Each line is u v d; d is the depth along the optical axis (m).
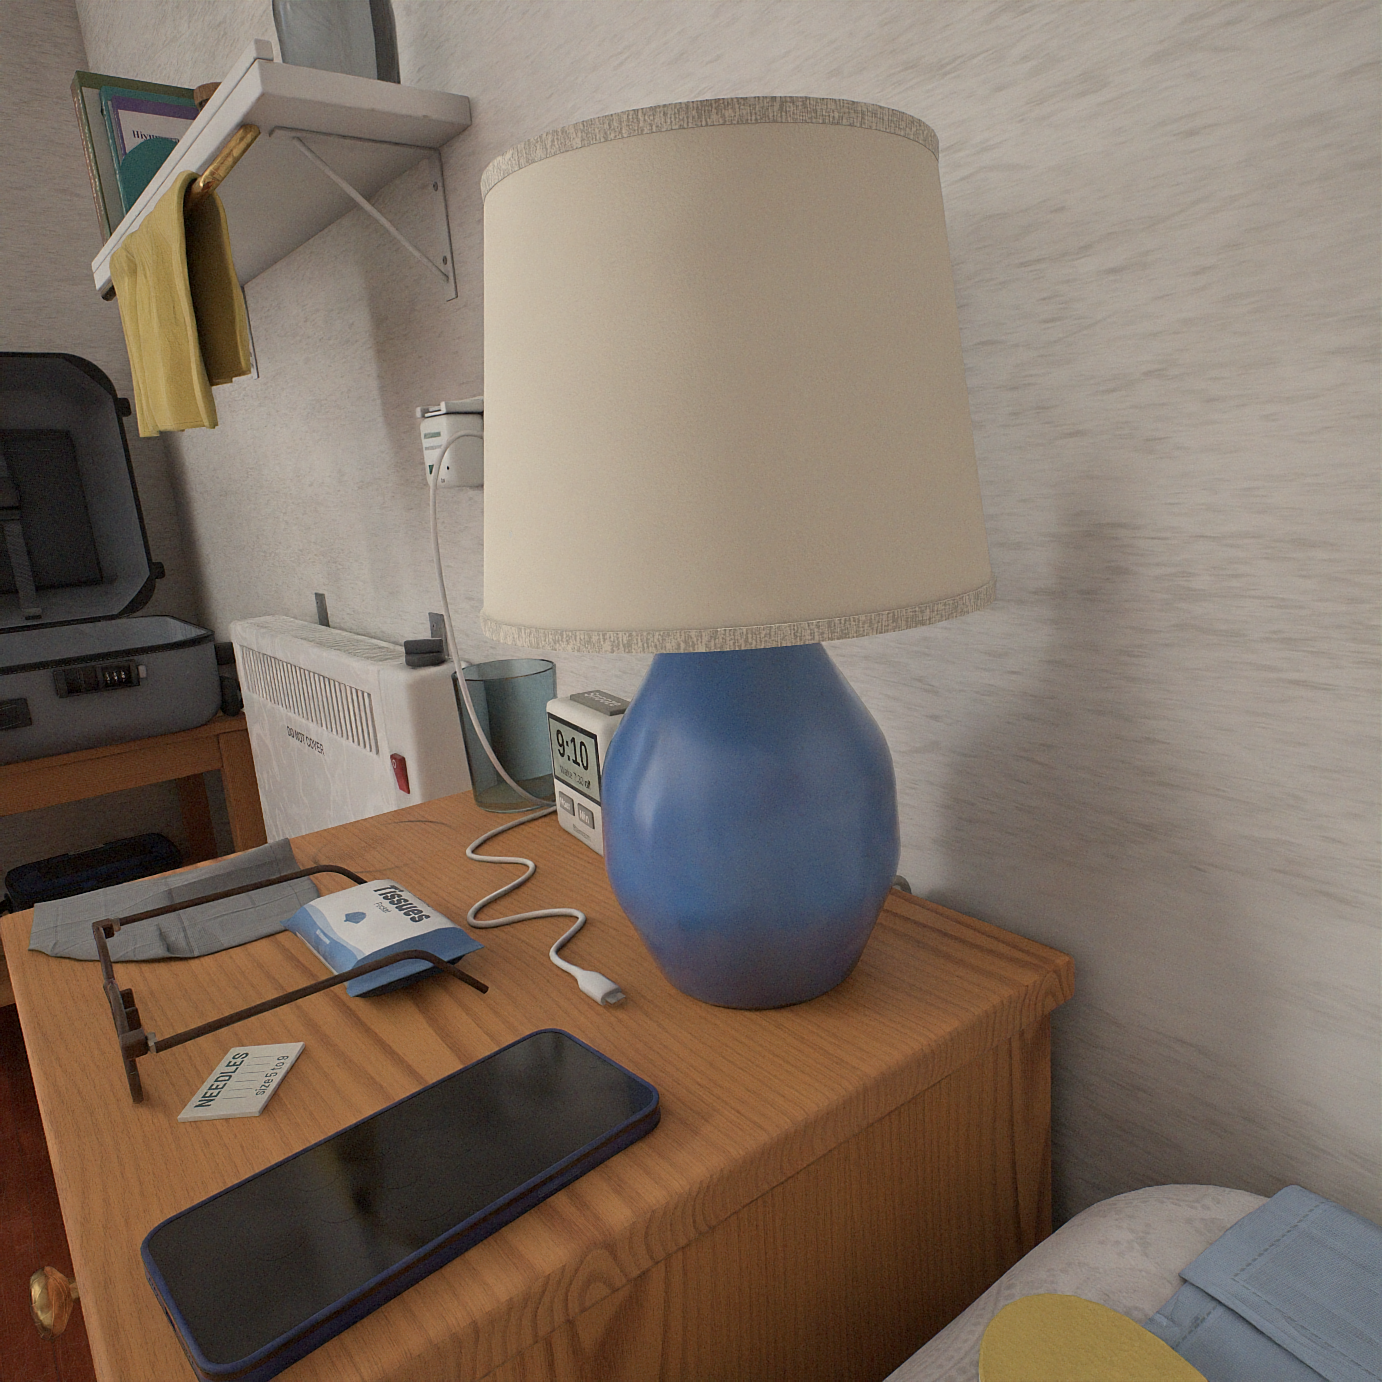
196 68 1.251
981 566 0.372
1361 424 0.339
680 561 0.323
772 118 0.308
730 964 0.401
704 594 0.322
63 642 1.639
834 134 0.316
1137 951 0.442
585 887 0.557
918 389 0.338
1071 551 0.430
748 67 0.526
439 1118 0.351
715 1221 0.331
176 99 1.192
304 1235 0.302
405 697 0.840
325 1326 0.274
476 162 0.763
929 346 0.343
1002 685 0.472
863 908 0.405
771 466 0.318
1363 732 0.355
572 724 0.595
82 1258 0.314
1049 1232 0.486
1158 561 0.401
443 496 0.926
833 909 0.393
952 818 0.511
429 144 0.792
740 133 0.308
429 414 0.742
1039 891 0.477
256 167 0.820
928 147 0.349
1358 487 0.343
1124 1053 0.458
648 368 0.318
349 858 0.629
